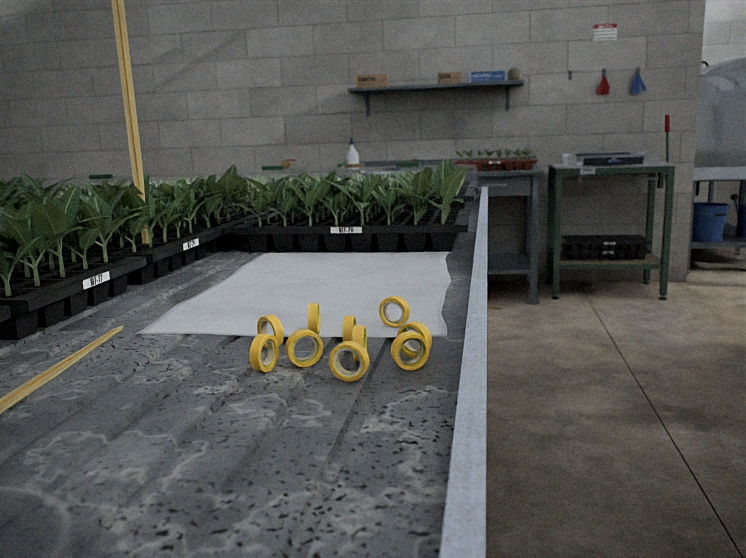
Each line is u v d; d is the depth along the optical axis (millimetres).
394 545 411
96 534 445
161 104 5037
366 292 1079
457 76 4465
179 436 576
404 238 1435
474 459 464
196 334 878
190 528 440
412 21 4600
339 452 550
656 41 4367
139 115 5086
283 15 4740
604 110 4514
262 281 1191
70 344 868
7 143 5327
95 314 1000
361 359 677
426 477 491
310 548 411
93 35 5010
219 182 1575
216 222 1616
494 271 4205
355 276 1206
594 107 4520
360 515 445
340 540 418
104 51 5023
